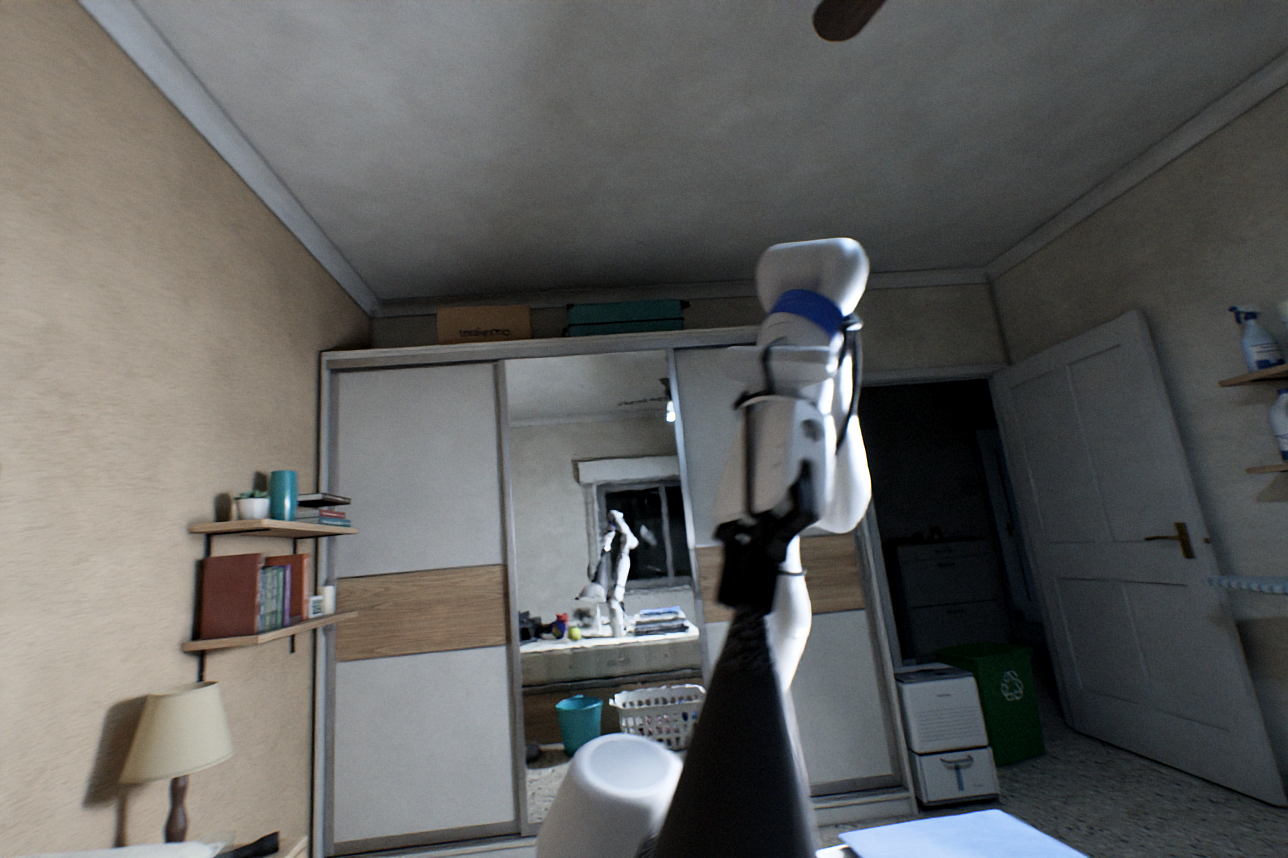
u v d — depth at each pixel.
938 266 3.417
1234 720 2.235
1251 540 2.249
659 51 1.756
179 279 1.673
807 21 1.698
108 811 1.299
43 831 1.146
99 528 1.332
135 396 1.472
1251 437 2.223
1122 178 2.627
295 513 1.957
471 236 2.663
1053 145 2.378
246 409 1.964
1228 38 1.902
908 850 0.800
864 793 2.330
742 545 0.478
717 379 2.685
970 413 5.489
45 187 1.259
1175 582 2.422
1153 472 2.492
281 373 2.218
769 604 0.423
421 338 3.251
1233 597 2.327
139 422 1.479
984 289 3.524
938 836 0.829
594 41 1.701
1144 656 2.601
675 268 3.150
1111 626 2.758
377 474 2.504
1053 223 2.999
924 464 5.357
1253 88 2.113
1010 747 2.702
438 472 2.521
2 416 1.127
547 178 2.301
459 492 2.508
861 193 2.598
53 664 1.194
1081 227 2.882
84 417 1.314
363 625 2.372
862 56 1.842
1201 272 2.354
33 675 1.149
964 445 5.418
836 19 1.332
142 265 1.531
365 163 2.125
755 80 1.900
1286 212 2.063
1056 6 1.722
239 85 1.743
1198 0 1.746
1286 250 2.072
